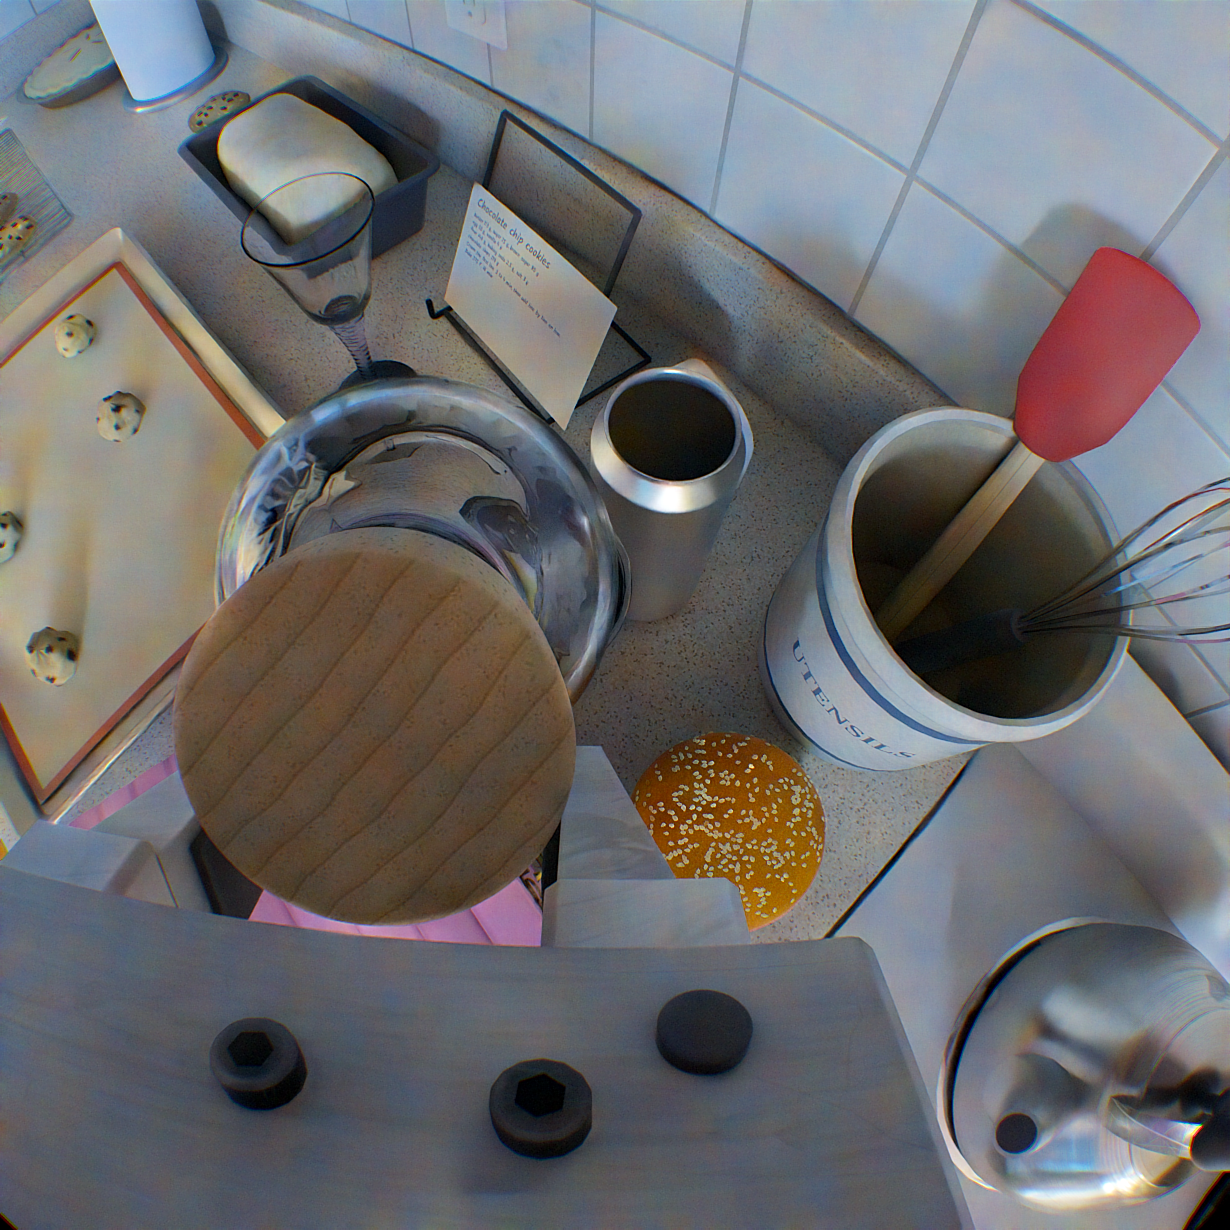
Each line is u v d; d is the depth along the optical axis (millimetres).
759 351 456
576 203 482
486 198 430
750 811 354
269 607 66
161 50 572
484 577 75
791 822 354
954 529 343
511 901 282
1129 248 229
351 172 460
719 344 484
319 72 597
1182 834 331
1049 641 325
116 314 511
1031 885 383
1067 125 212
